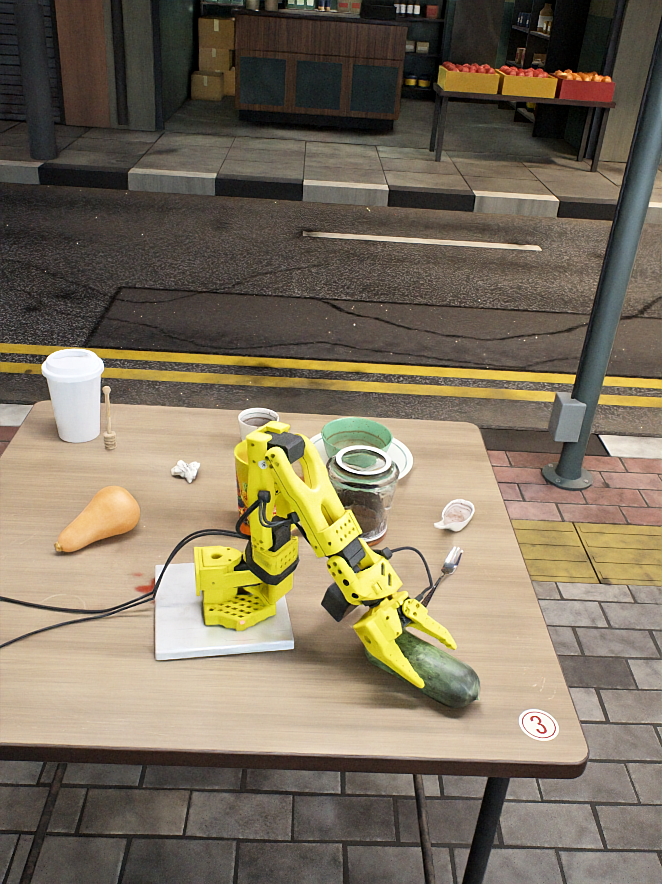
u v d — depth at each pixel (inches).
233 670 37.26
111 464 51.45
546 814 65.79
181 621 38.97
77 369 50.63
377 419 58.89
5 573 41.94
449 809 65.63
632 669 80.49
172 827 62.70
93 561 43.22
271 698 35.99
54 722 34.12
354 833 63.29
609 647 82.93
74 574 42.23
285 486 34.51
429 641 39.70
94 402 52.55
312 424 57.62
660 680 79.41
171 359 134.51
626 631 85.16
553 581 91.62
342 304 161.26
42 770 66.36
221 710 35.24
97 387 52.34
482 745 34.54
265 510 35.05
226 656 37.98
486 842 39.62
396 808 65.49
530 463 113.36
